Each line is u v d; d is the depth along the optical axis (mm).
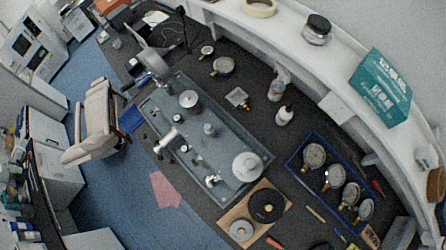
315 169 637
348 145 660
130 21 1133
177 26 1021
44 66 1947
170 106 638
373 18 264
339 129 692
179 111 627
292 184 637
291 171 630
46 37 1653
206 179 665
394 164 298
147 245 1292
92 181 1554
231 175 533
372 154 559
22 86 980
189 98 539
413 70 236
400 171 283
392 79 234
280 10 413
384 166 549
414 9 129
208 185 656
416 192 202
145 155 1614
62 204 1268
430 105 218
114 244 1138
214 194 642
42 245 539
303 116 732
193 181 680
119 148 1540
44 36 1602
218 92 810
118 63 964
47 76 2127
